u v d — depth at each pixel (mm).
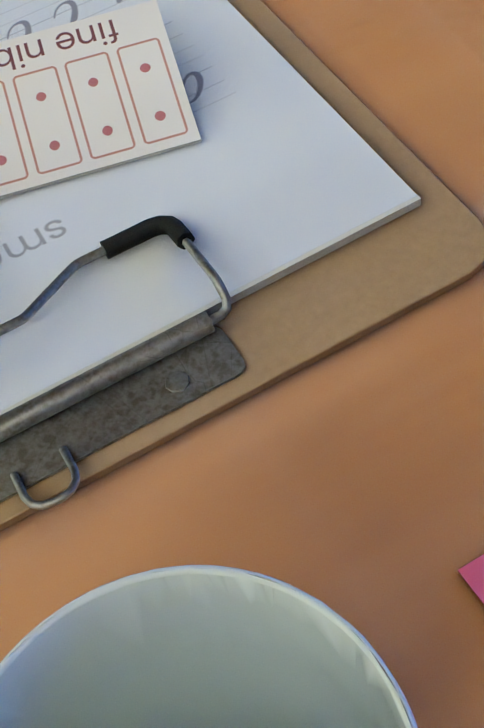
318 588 220
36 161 291
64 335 259
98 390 249
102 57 300
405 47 316
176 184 285
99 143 292
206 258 269
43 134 293
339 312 257
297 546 226
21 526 237
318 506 231
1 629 223
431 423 240
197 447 243
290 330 255
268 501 233
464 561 220
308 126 292
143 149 291
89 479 239
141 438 243
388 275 262
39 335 260
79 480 234
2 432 242
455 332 254
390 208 271
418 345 253
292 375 252
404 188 275
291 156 286
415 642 211
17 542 235
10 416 243
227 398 246
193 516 233
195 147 293
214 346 254
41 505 230
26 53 301
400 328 256
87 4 336
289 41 318
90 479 239
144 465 242
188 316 258
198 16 326
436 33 318
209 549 228
